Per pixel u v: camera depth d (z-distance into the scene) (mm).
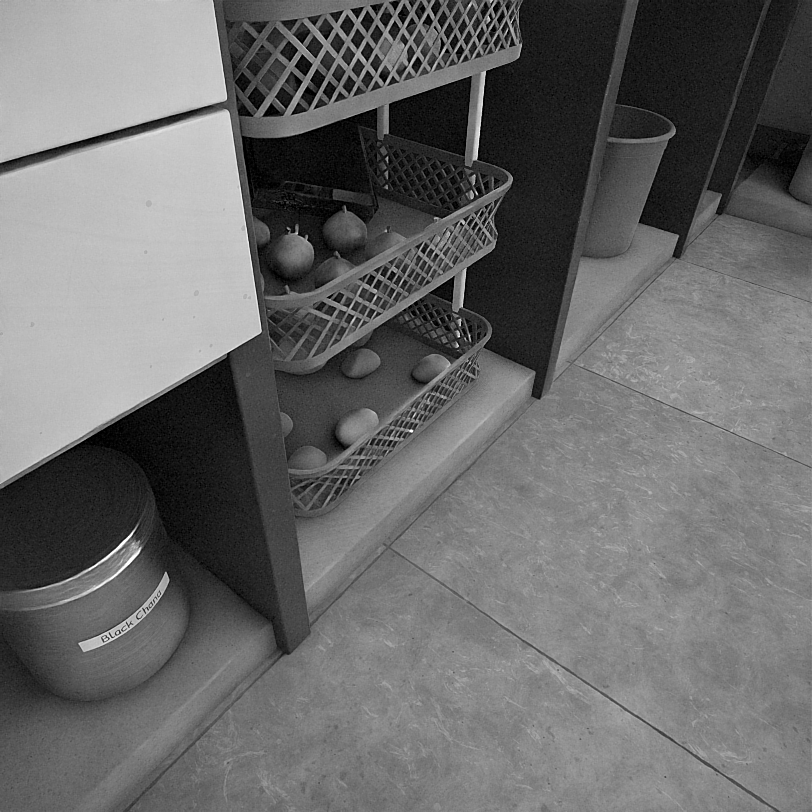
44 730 639
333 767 675
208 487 643
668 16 1316
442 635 793
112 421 413
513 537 910
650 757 690
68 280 325
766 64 1523
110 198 324
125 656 636
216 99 348
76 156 302
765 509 961
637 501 967
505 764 681
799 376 1214
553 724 714
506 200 974
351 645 780
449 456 954
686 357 1252
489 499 963
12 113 273
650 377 1201
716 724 718
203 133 351
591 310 1263
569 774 675
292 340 659
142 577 608
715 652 784
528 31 824
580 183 885
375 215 970
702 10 1274
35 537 567
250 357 488
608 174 1293
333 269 738
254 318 445
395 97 598
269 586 680
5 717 648
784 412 1133
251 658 733
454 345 1101
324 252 877
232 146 370
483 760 684
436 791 660
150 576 621
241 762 677
